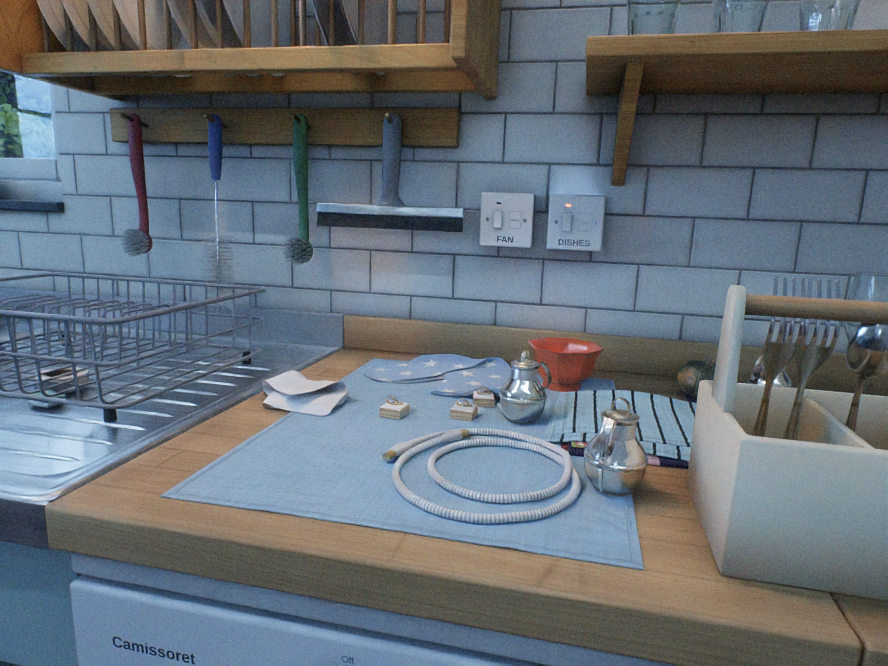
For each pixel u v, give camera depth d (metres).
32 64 0.870
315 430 0.648
